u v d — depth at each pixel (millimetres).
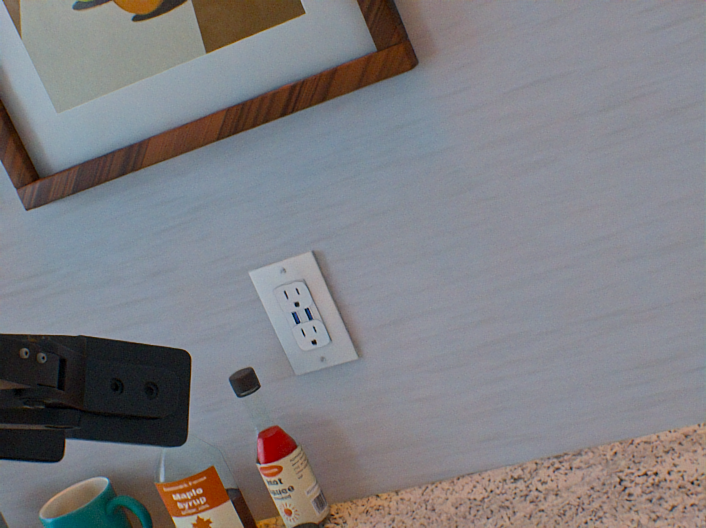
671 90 1021
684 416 1124
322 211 1153
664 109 1028
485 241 1117
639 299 1095
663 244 1070
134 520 1356
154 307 1246
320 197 1148
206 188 1179
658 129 1035
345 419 1229
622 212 1070
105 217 1224
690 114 1023
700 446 1079
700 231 1057
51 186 1200
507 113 1068
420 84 1081
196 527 1240
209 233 1196
